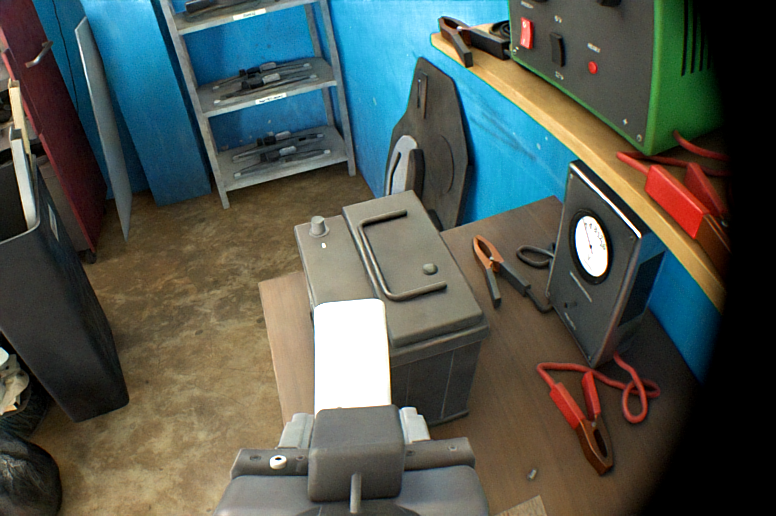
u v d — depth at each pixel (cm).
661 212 23.7
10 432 143.6
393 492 13.5
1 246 133.7
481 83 95.7
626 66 26.5
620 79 27.9
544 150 75.8
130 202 287.9
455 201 116.0
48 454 146.4
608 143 31.8
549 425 44.4
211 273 222.6
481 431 48.7
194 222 258.2
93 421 174.1
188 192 275.5
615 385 42.4
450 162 115.7
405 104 153.2
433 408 50.6
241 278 213.9
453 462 14.8
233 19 208.9
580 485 36.0
